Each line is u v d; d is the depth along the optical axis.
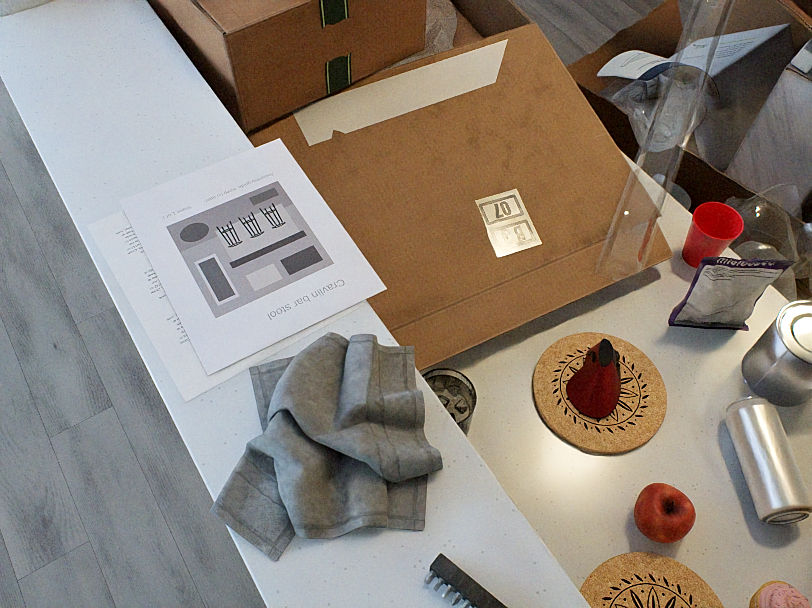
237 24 0.953
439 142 1.135
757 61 1.688
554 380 1.025
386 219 1.074
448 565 0.627
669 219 1.208
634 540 0.912
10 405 1.996
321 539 0.655
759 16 1.884
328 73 1.100
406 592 0.631
